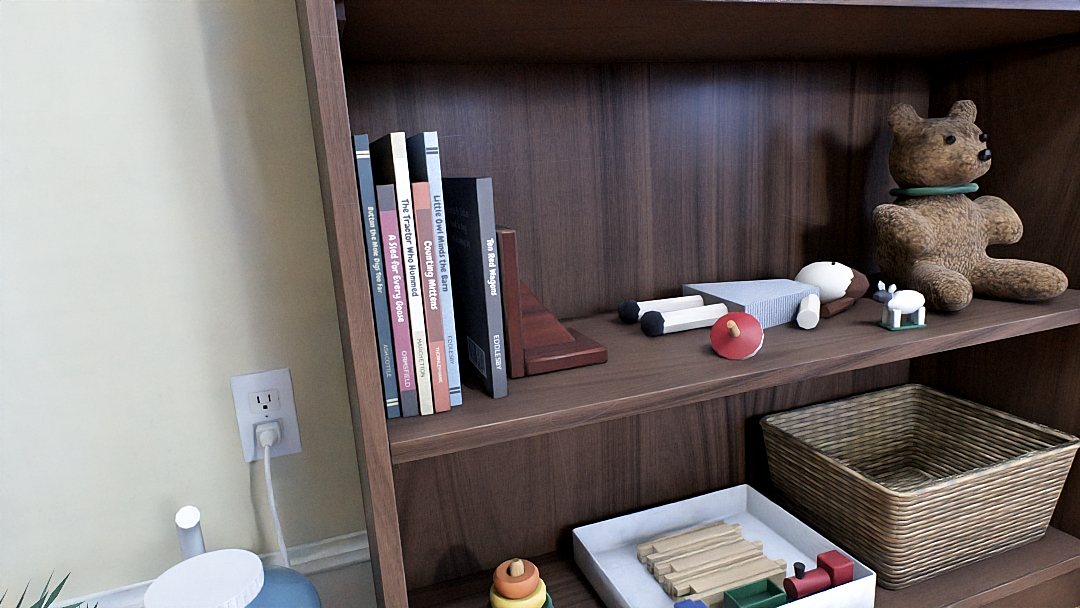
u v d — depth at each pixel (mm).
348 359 578
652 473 977
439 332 550
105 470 758
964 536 825
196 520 642
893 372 1111
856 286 821
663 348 710
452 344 566
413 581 876
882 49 862
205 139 727
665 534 961
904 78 996
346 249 462
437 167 532
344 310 499
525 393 597
